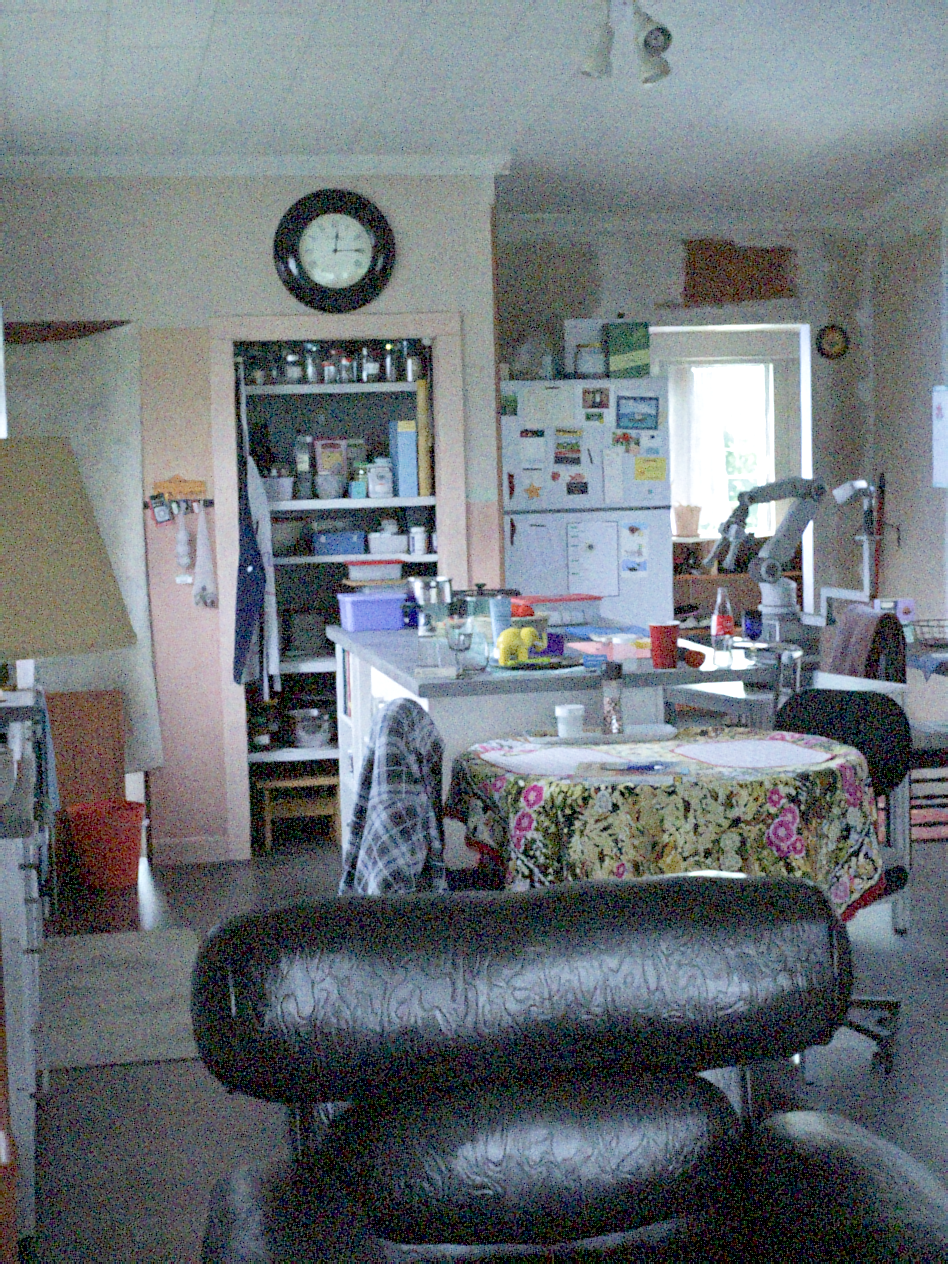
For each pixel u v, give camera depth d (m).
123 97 7.178
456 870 5.467
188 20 6.394
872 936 6.784
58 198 7.971
